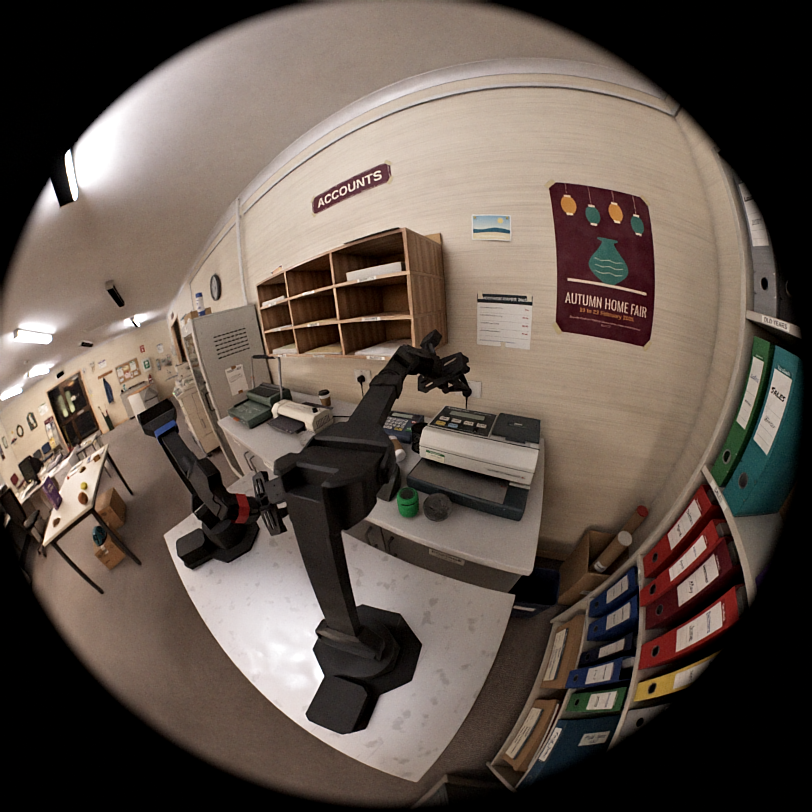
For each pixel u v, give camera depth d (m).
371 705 0.154
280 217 1.078
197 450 2.533
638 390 0.558
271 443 1.000
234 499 0.352
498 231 0.633
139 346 4.191
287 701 0.137
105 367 3.174
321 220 0.960
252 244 1.310
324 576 0.182
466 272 0.766
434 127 0.497
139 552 0.909
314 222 0.985
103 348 3.009
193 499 0.428
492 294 0.752
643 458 0.603
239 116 0.334
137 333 4.037
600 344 0.602
